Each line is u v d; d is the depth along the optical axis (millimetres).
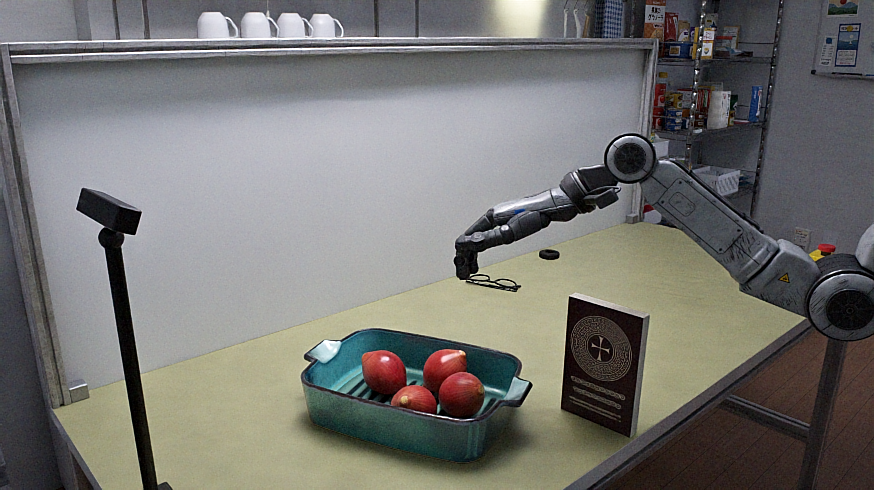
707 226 907
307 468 947
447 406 1030
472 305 1524
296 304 1404
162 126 1135
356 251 1479
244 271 1305
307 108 1315
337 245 1440
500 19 2617
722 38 3150
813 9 3377
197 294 1249
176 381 1185
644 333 972
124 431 1032
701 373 1213
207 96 1175
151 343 1210
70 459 1131
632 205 2198
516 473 937
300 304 1411
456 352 1113
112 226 689
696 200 907
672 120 3174
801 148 3563
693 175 928
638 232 2089
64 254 1076
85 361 1137
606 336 1008
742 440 2222
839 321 851
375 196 1479
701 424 2318
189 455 974
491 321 1438
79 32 1725
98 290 1125
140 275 1168
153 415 1077
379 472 939
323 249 1418
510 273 1728
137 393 803
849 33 3268
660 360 1263
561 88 1823
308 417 1075
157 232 1171
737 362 1253
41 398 1887
